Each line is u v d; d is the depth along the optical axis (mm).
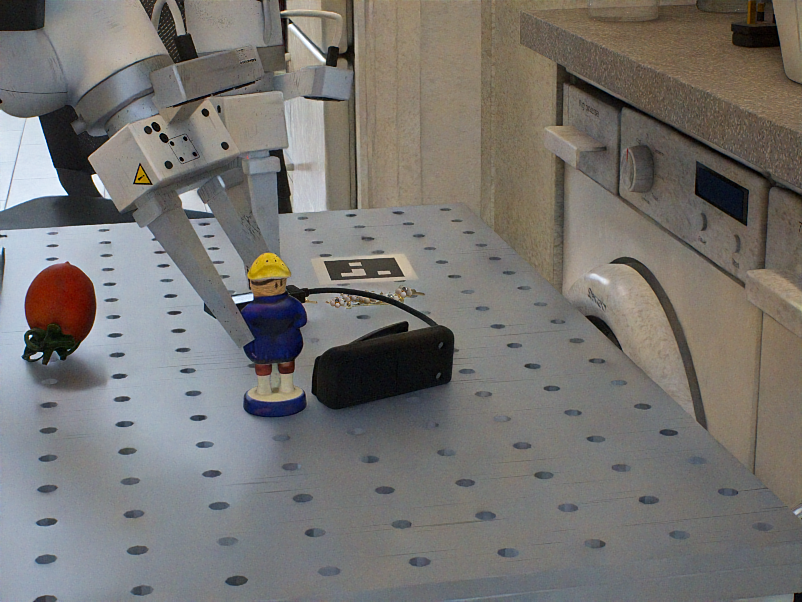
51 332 1212
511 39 2231
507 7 2242
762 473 1367
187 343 1270
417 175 2439
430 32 2395
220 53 1075
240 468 1023
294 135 3635
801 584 917
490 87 2348
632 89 1489
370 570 882
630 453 1039
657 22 1748
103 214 2694
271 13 1277
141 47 1095
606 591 892
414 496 977
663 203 1561
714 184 1421
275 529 934
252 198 1278
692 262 1503
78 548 913
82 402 1144
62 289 1226
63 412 1125
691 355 1522
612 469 1014
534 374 1189
